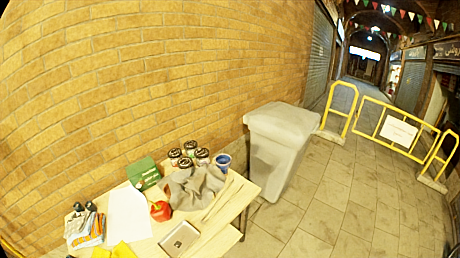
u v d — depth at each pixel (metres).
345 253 0.783
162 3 0.460
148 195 0.561
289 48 1.478
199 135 0.956
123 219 0.436
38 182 0.234
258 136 1.044
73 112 0.358
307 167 1.740
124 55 0.454
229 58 0.903
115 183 0.589
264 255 0.898
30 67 0.141
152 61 0.560
